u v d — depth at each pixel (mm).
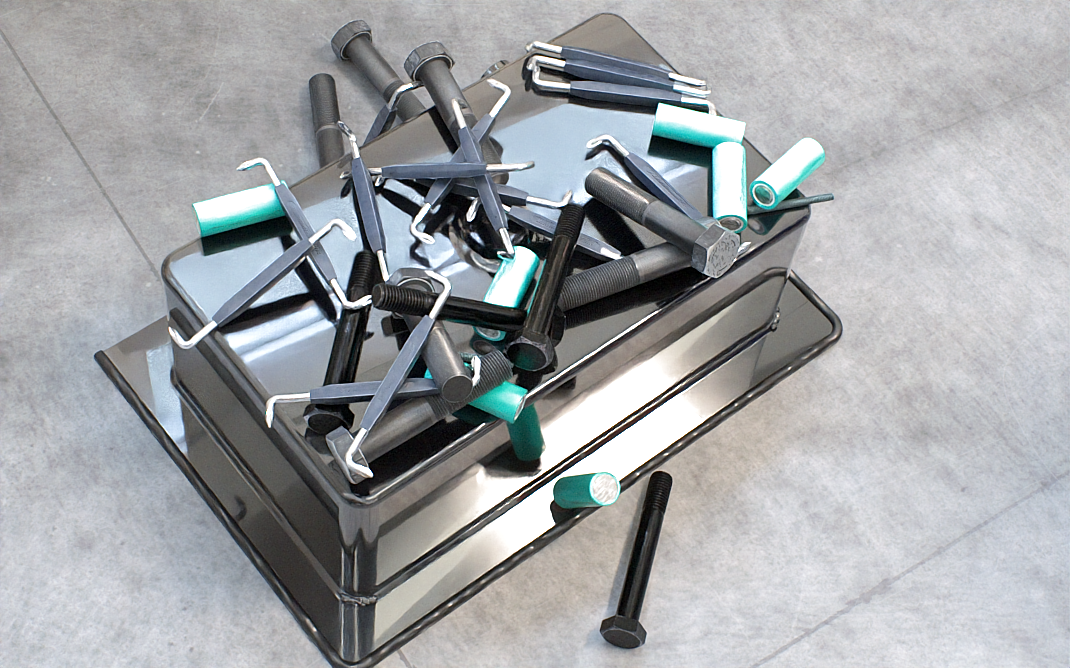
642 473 1490
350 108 1670
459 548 1443
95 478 1452
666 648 1419
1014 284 1632
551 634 1417
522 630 1416
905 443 1535
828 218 1652
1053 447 1546
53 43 1678
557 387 1351
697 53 1742
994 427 1552
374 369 1337
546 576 1442
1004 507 1512
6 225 1570
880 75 1748
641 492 1489
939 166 1695
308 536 1410
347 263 1384
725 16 1770
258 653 1387
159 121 1642
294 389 1322
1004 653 1443
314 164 1633
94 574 1409
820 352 1570
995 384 1574
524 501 1470
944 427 1547
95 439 1470
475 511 1429
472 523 1445
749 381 1549
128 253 1566
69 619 1388
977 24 1793
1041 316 1616
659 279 1402
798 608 1447
